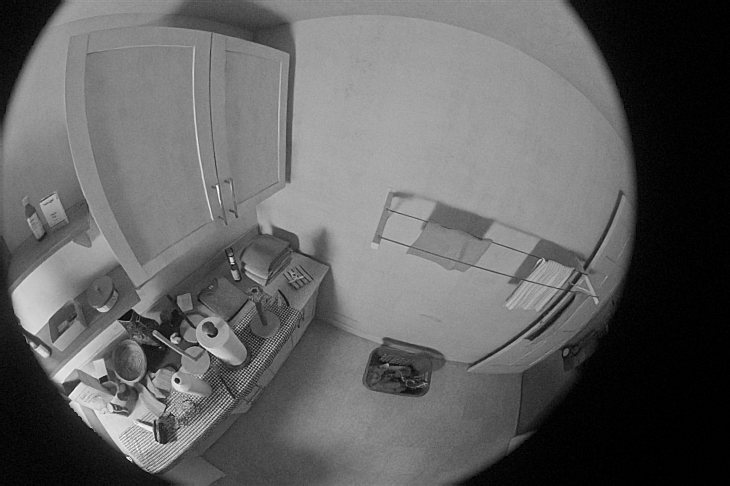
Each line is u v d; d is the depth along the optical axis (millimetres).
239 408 602
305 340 1436
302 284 1023
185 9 363
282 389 995
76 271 285
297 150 967
